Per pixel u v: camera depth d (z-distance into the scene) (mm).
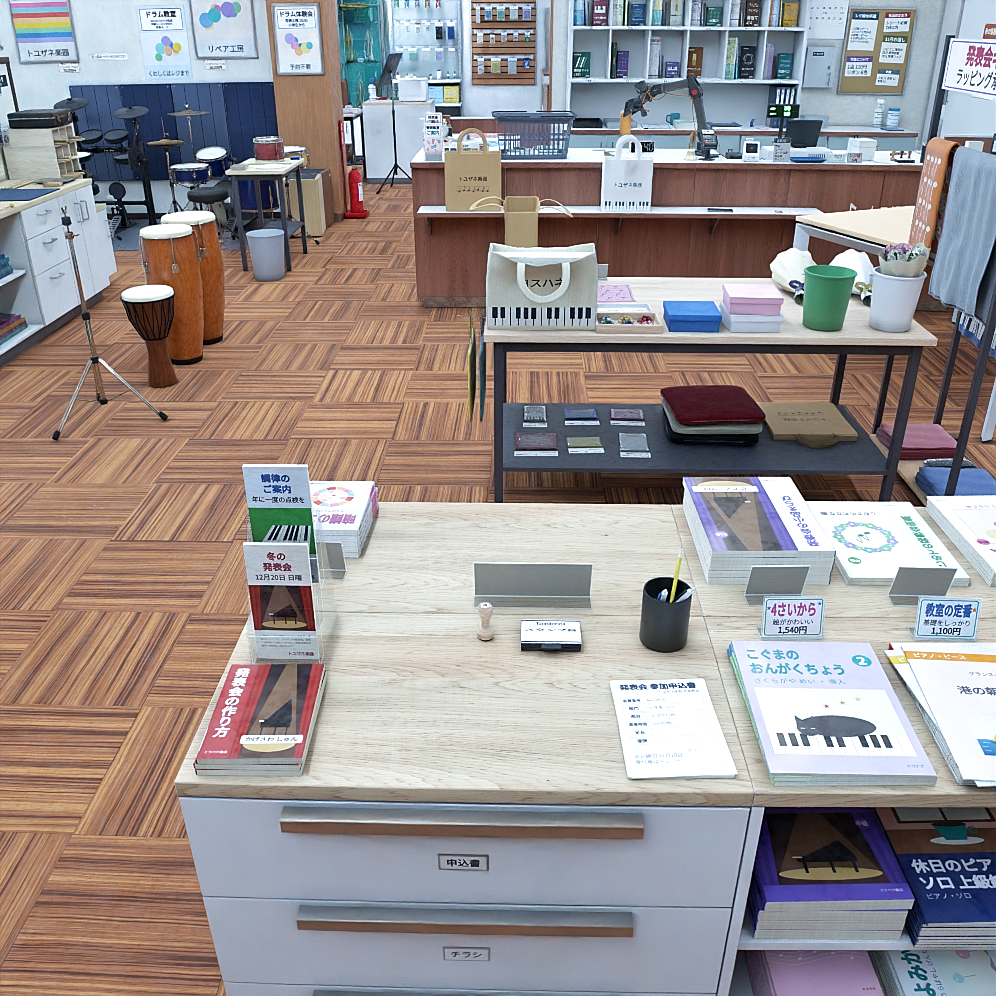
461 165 5315
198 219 4939
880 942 1409
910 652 1480
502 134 5721
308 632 1487
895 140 7206
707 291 3534
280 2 7622
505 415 3747
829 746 1297
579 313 3062
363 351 5160
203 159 7756
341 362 4998
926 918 1376
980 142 5335
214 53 7993
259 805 1286
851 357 5049
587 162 5431
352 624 1603
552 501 3556
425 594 1686
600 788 1259
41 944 1845
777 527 1752
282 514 1453
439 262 5775
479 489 3649
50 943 1848
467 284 5835
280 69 7861
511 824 1256
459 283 5834
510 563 1618
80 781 2252
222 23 7880
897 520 1889
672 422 3486
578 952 1416
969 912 1384
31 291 5221
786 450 3437
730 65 7174
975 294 3055
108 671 2637
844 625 1593
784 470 3290
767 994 1563
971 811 1564
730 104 7523
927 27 7218
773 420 3630
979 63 3056
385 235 7920
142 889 1969
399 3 11585
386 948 1424
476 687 1451
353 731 1362
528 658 1517
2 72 5809
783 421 3621
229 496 3605
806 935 1413
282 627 1485
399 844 1315
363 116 10071
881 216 4820
